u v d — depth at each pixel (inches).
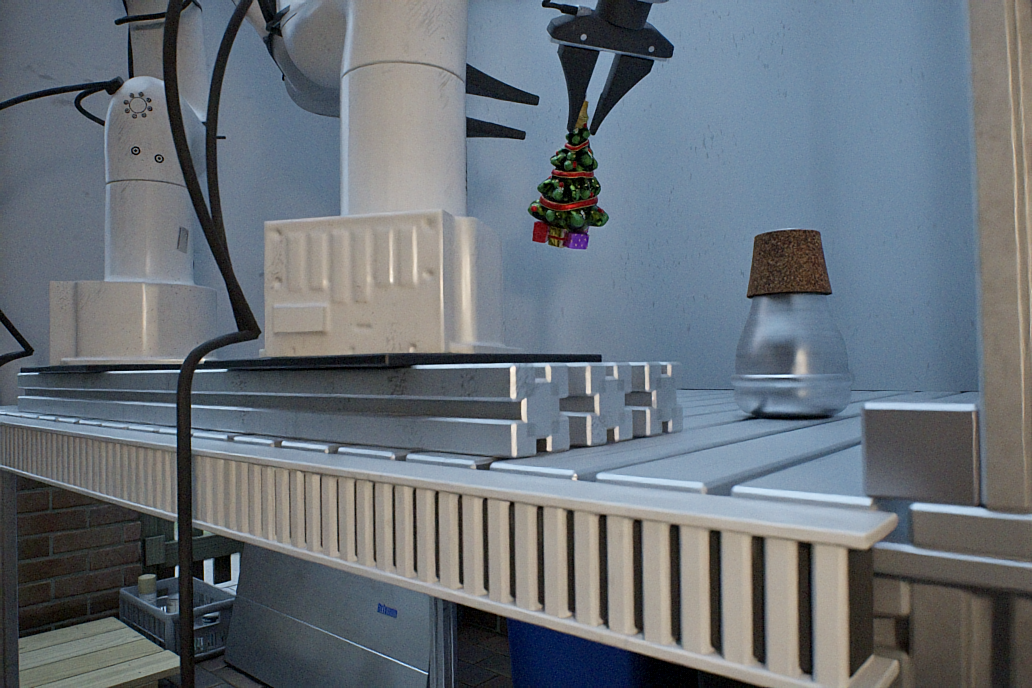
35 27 37.53
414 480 11.02
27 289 36.93
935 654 7.86
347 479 12.19
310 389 15.75
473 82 26.97
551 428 12.73
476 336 15.66
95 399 24.52
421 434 13.43
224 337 14.51
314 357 14.71
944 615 7.81
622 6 26.28
